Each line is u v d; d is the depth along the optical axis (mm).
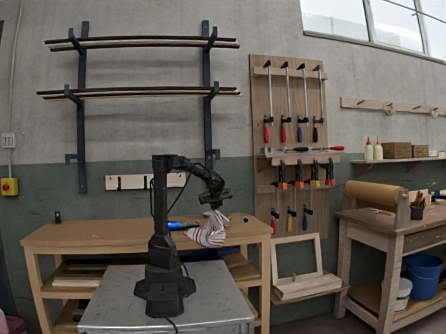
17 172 1486
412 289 1599
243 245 1741
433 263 1682
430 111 2099
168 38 1491
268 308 1376
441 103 2209
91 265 1447
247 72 1790
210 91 1538
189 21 1703
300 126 1833
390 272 1384
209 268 1103
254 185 1792
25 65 1481
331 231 1942
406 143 1891
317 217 1894
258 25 1803
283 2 1842
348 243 1847
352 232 1780
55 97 1397
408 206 1365
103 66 1595
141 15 1636
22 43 1469
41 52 1502
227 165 1770
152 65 1660
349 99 1938
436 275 1519
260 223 1472
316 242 1860
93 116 1590
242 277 1357
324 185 1843
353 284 2004
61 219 1484
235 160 1780
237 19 1771
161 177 909
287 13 1849
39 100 1511
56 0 1507
